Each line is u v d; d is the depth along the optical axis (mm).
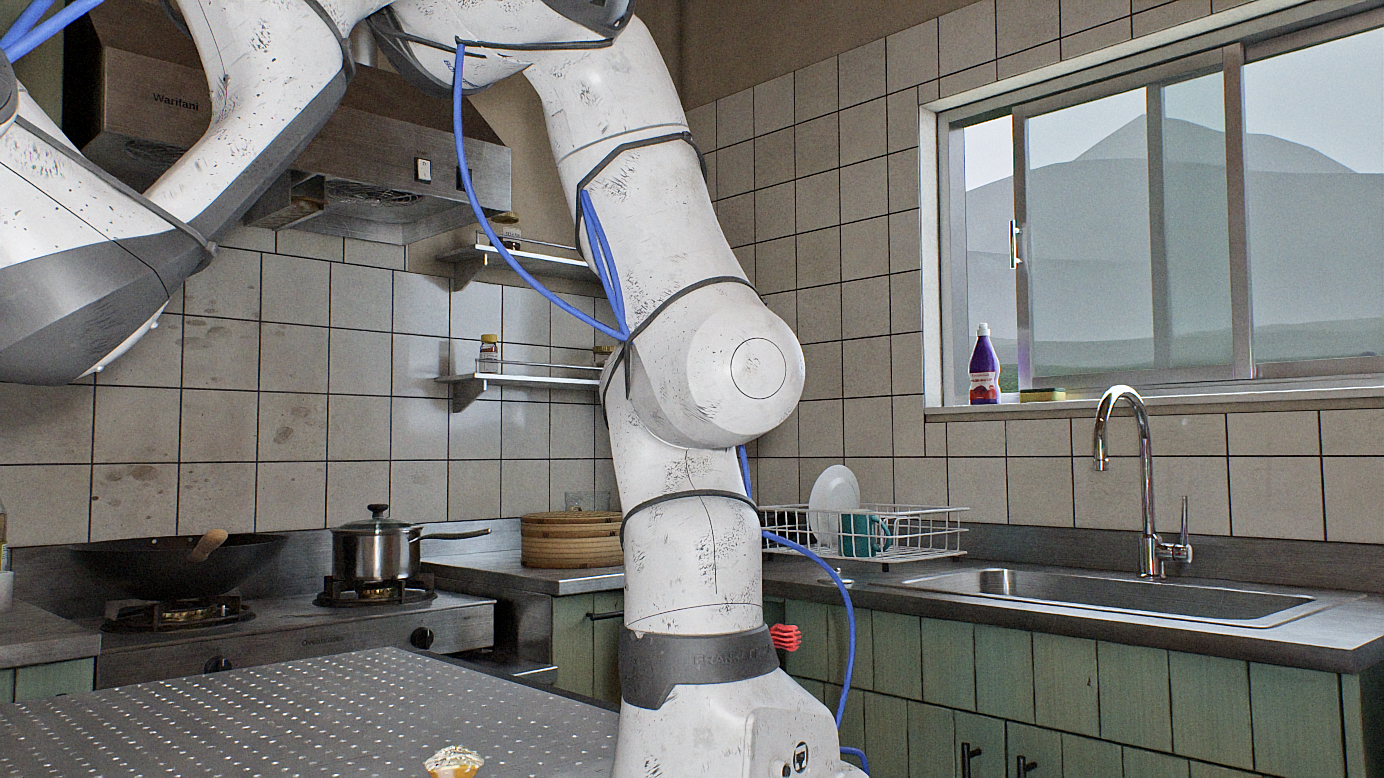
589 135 751
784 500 2687
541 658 1934
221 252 2109
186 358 2051
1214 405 1927
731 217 2878
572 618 1957
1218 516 1907
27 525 1854
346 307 2288
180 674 1610
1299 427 1817
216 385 2087
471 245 2332
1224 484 1901
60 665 1374
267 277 2170
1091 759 1468
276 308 2180
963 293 2474
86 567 1669
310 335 2227
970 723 1610
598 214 759
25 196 433
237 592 1878
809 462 2630
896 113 2478
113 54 1574
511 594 2018
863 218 2537
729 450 835
